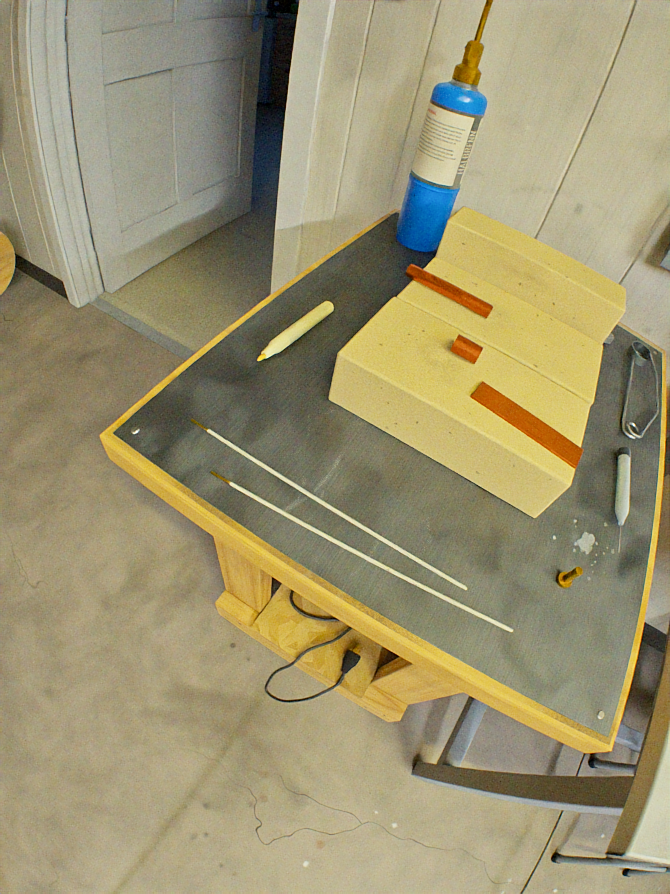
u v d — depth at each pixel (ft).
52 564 3.396
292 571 1.109
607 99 1.428
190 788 2.639
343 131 2.187
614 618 1.144
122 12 2.970
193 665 3.180
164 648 3.211
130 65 3.534
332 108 2.112
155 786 2.594
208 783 2.686
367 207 2.467
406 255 2.051
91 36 2.890
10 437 4.000
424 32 1.598
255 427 1.336
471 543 1.225
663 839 0.752
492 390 1.274
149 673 3.076
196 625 3.365
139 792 2.541
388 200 2.376
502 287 1.647
